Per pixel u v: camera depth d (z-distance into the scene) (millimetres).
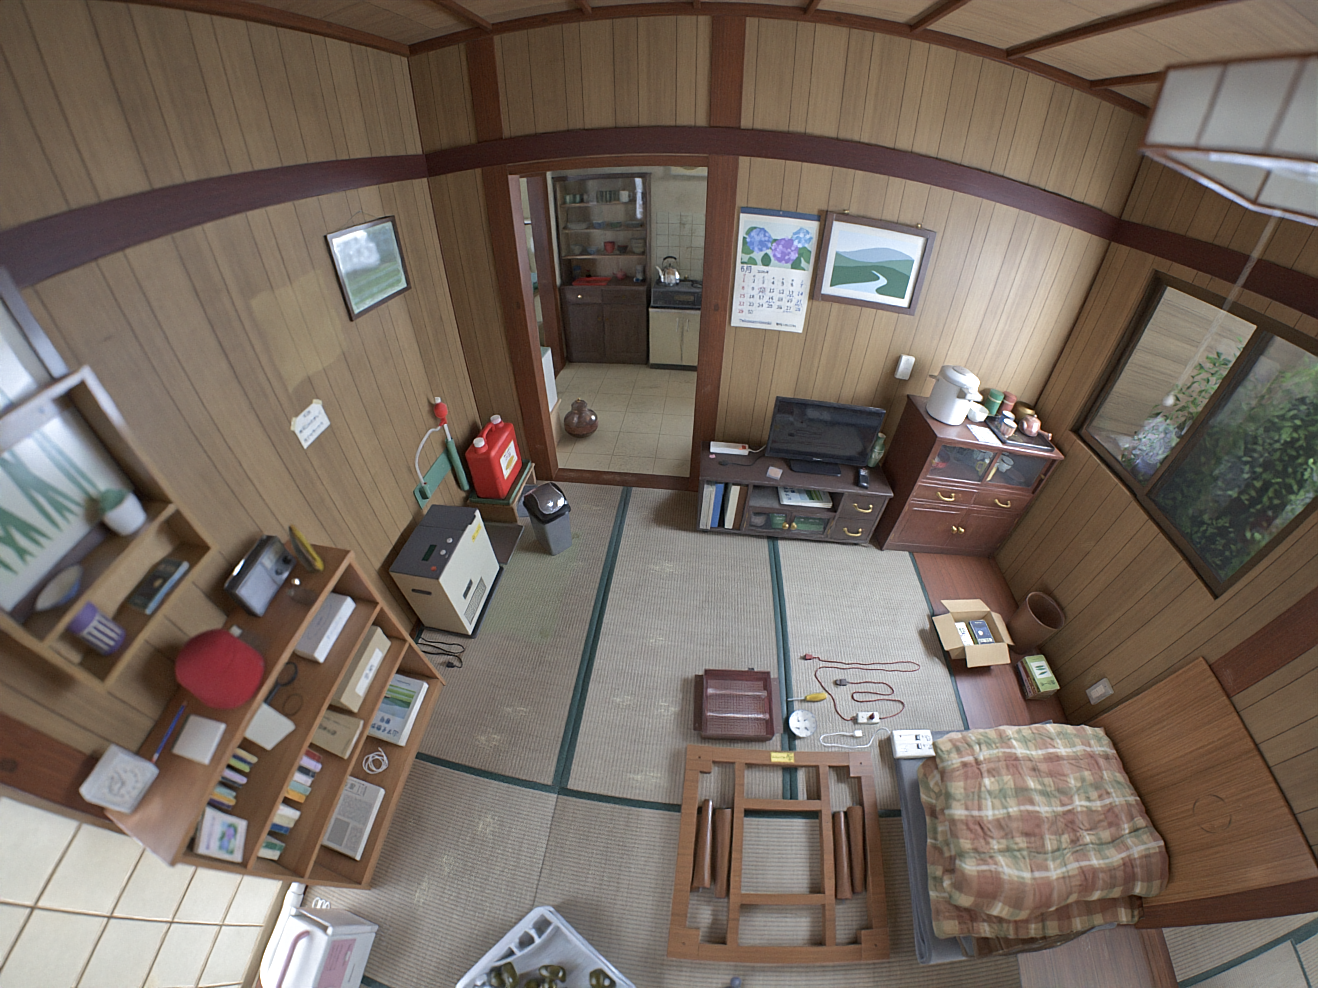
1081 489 1506
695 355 3740
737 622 1951
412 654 1527
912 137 1190
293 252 998
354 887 1011
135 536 584
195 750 646
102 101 366
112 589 601
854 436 1948
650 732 1584
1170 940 664
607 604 2042
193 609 821
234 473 942
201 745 657
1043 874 794
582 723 1613
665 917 1090
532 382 2268
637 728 1598
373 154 1193
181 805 561
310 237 1045
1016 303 1521
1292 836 396
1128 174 979
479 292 1937
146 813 528
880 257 1547
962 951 825
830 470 2081
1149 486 1142
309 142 915
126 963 453
